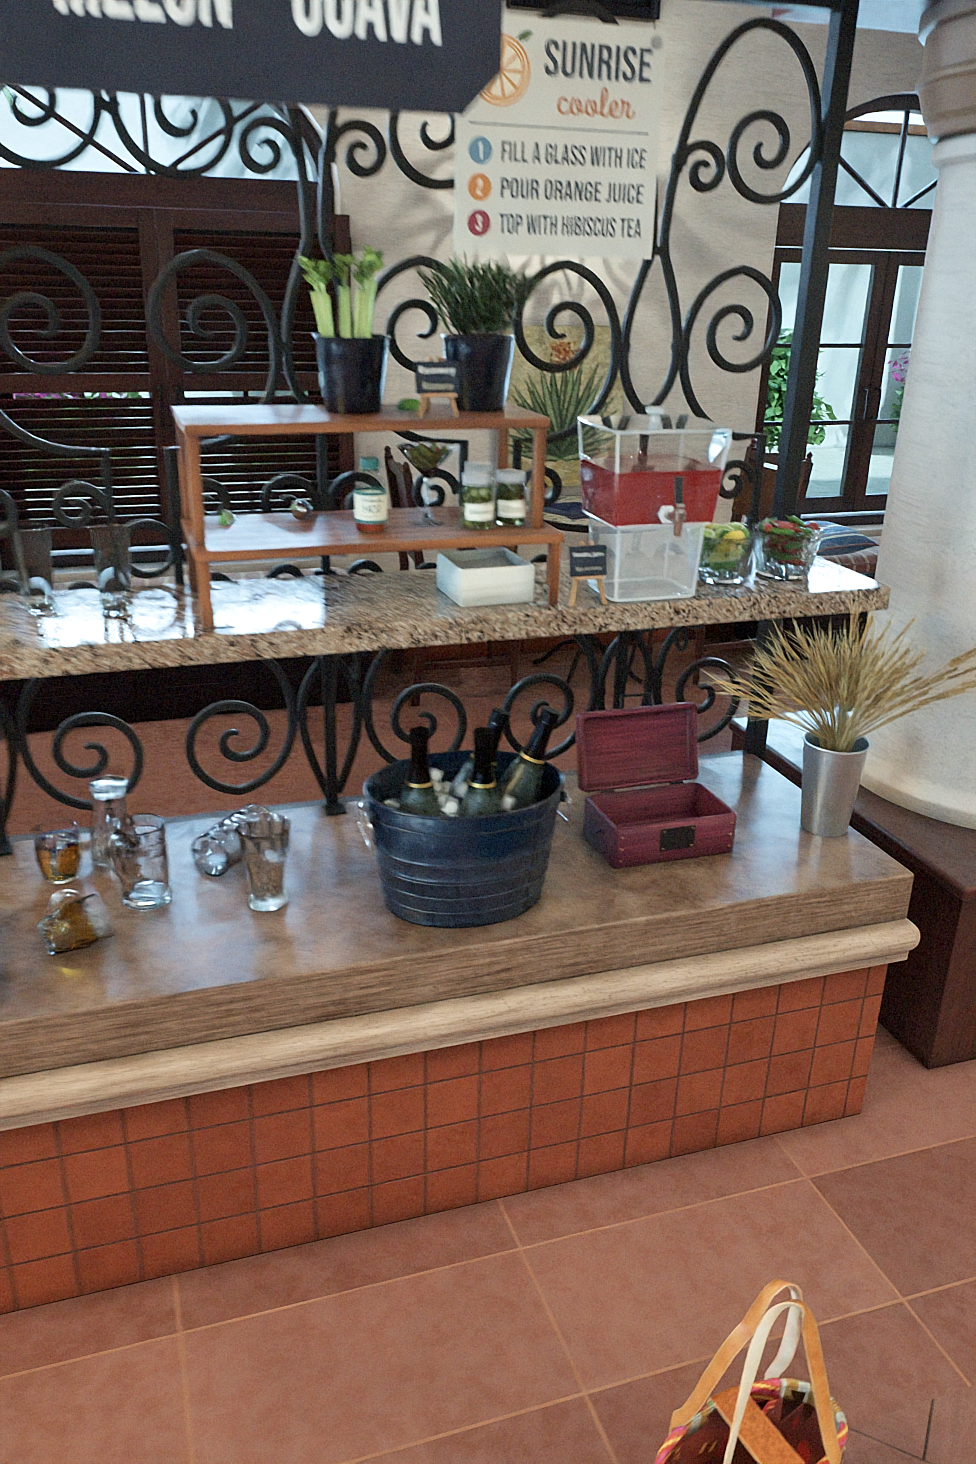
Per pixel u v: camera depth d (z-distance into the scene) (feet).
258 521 6.976
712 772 8.870
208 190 14.321
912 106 16.855
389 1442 5.892
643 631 8.067
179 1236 6.734
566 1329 6.541
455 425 6.582
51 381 14.174
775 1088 7.886
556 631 6.979
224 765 13.596
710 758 9.202
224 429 6.189
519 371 15.995
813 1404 5.290
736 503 17.362
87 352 6.708
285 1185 6.845
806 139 16.198
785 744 10.446
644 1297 6.756
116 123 6.334
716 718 15.391
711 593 7.386
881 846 9.006
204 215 14.035
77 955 6.368
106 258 13.892
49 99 6.196
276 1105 6.609
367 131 6.749
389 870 6.665
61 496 6.952
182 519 6.979
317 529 6.814
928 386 8.612
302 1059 6.312
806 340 8.090
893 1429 6.026
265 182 14.490
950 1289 6.863
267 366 14.938
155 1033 6.106
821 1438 5.318
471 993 6.675
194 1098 6.414
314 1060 6.354
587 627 7.037
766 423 18.154
